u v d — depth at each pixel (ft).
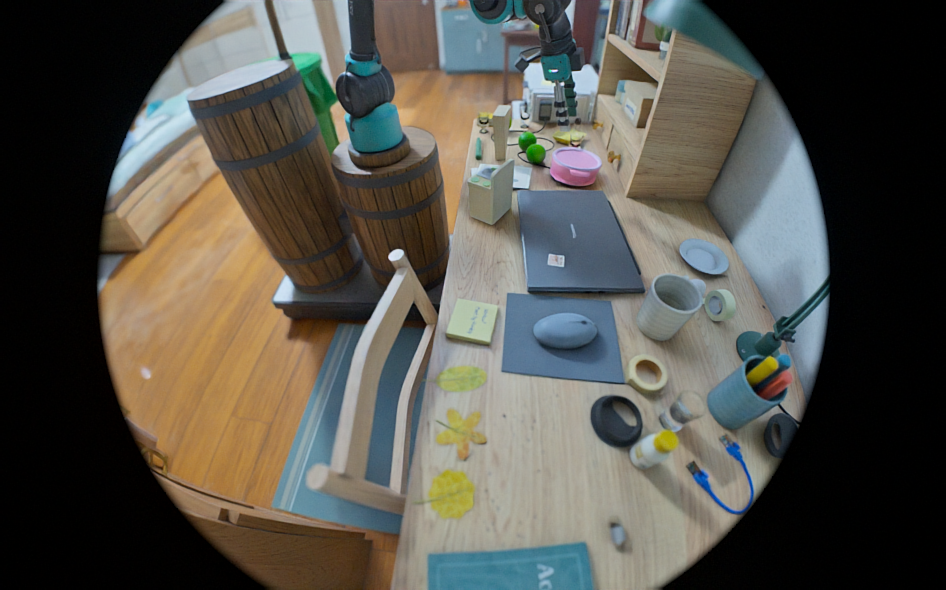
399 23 12.672
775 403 1.092
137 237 6.211
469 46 12.262
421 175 3.268
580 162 2.672
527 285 1.915
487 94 11.357
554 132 3.436
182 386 4.207
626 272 1.936
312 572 1.840
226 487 3.312
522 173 2.821
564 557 1.049
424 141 3.489
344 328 4.789
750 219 1.972
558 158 2.706
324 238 3.984
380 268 4.106
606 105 3.103
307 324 4.887
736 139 2.074
